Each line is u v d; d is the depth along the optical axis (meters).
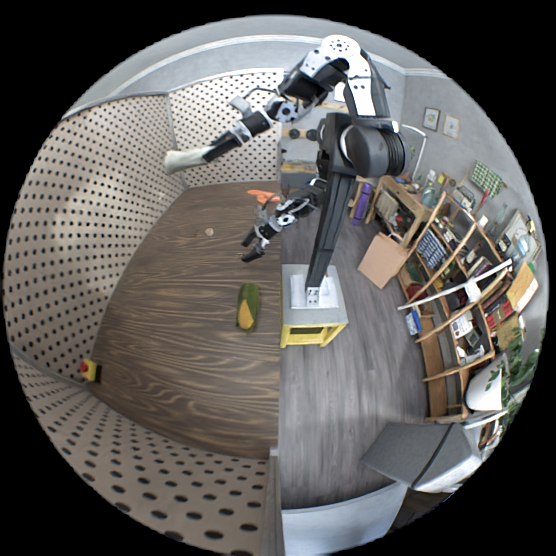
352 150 0.216
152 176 0.652
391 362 1.046
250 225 0.723
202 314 0.477
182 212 0.827
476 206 0.546
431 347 1.014
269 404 0.343
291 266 0.956
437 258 0.882
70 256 0.266
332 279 0.895
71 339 0.256
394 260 1.190
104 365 0.339
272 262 0.595
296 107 0.210
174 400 0.327
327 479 0.563
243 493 0.110
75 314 0.295
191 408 0.322
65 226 0.215
